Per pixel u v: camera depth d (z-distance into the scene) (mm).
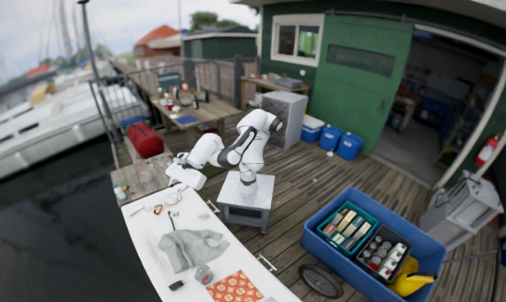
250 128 875
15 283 1219
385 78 2006
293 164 2546
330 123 3049
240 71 3585
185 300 693
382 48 1827
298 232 1665
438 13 1066
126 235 2516
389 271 840
